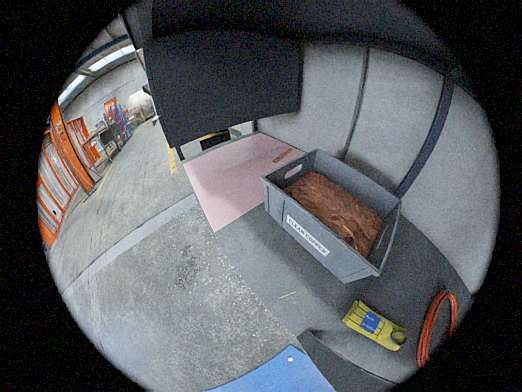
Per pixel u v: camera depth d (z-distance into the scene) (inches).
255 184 24.11
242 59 12.81
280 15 6.63
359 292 10.76
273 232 17.48
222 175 26.24
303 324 9.25
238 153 32.35
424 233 13.88
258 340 11.98
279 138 38.20
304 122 28.27
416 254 11.77
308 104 24.61
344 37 8.99
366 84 13.34
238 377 6.29
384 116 14.11
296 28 10.10
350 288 11.37
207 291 17.40
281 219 16.57
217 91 14.23
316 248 13.42
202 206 20.68
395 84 9.47
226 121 18.09
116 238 21.26
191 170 28.20
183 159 32.17
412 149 12.47
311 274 13.30
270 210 18.52
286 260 14.73
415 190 14.30
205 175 26.54
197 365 6.72
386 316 7.34
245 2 3.70
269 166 27.95
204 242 24.06
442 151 7.65
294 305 10.91
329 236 10.31
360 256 8.35
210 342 10.84
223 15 5.55
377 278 11.39
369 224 14.50
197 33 6.74
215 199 21.74
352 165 24.14
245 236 17.10
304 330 8.72
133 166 50.05
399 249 13.34
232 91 15.54
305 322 9.39
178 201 31.80
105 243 18.97
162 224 26.43
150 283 16.11
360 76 13.14
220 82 13.59
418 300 6.56
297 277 13.19
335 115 21.44
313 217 11.28
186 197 32.72
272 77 17.56
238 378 6.02
